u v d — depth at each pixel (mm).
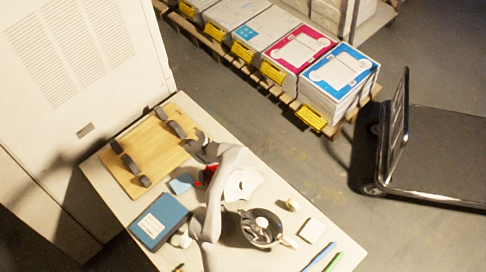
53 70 1359
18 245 2395
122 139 1743
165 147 1704
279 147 2715
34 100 1371
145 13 1516
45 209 1742
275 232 1354
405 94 2032
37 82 1340
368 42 3245
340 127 2631
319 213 1499
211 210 1000
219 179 1050
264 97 2972
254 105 2935
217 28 3030
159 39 1655
